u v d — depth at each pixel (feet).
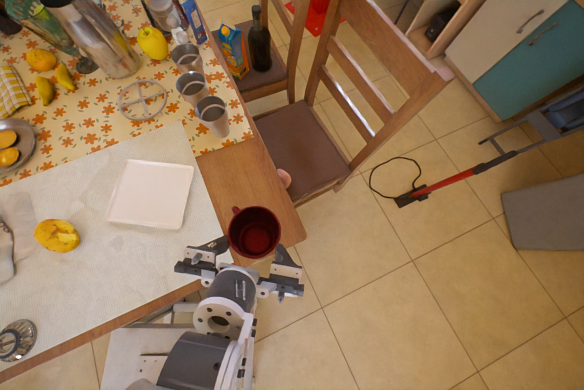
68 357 3.546
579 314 3.727
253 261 1.628
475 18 4.229
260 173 1.825
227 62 3.107
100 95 2.040
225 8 5.742
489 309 3.747
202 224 1.701
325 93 4.992
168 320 3.293
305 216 4.197
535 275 3.901
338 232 4.112
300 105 3.183
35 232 1.511
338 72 5.159
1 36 2.242
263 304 3.767
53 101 2.021
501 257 3.987
